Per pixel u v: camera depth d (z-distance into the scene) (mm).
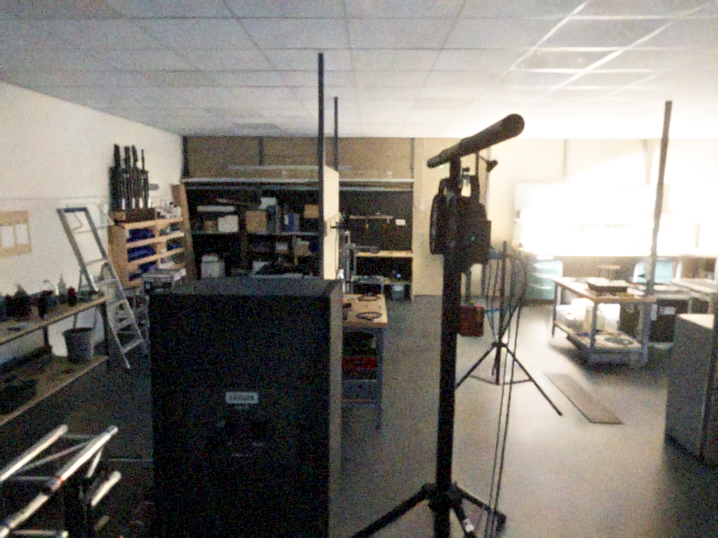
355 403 3855
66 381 4267
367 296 4602
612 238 8609
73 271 5460
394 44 3204
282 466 707
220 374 699
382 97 4982
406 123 6835
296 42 3175
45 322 3898
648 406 4318
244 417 702
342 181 8284
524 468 3332
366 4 2525
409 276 8825
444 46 3242
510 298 1590
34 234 4819
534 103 5266
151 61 3662
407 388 4681
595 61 3582
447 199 1733
